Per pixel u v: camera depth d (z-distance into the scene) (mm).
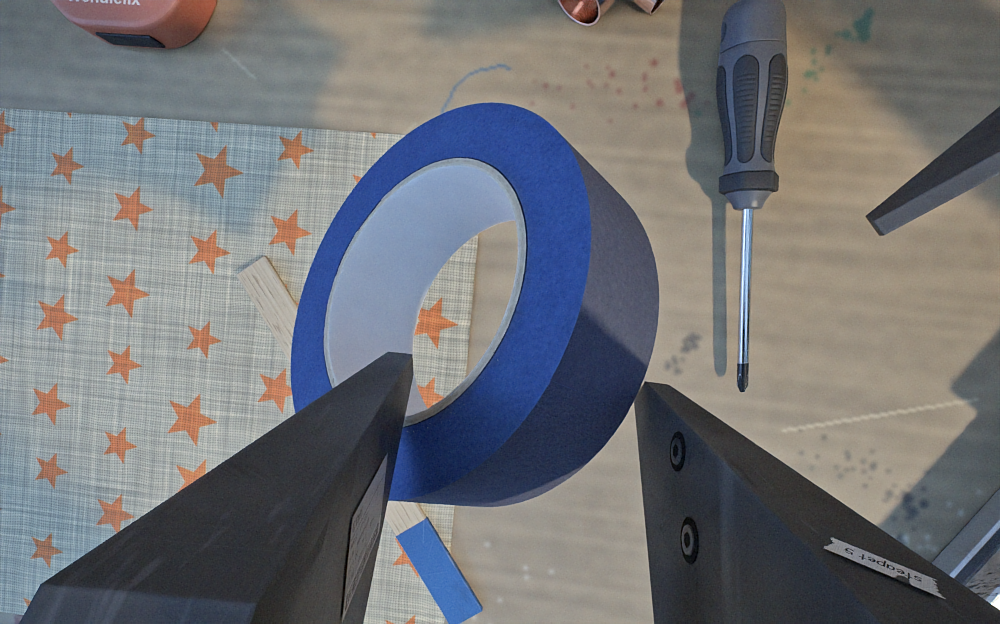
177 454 342
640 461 139
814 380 308
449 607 326
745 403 312
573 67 313
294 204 329
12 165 344
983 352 300
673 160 310
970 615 60
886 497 307
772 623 75
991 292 298
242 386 337
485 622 330
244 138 330
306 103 328
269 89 329
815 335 307
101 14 305
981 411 301
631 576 322
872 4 298
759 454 100
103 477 347
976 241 298
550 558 325
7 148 344
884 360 304
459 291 322
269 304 329
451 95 320
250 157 330
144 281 340
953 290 300
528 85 316
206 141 332
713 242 310
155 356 341
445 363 325
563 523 324
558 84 314
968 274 299
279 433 84
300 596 62
